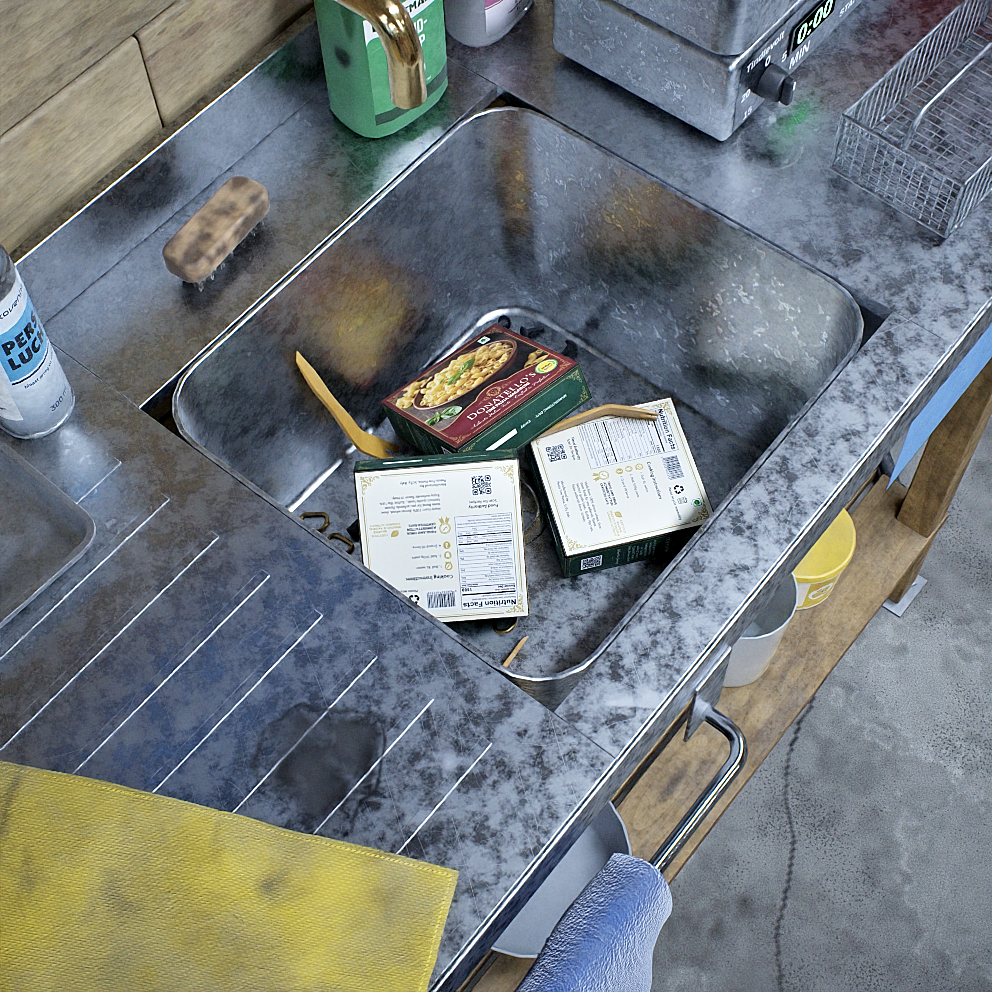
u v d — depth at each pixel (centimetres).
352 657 97.6
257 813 92.4
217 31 112.9
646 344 133.1
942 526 204.4
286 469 127.5
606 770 93.3
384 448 132.2
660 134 120.2
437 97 121.4
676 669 96.6
